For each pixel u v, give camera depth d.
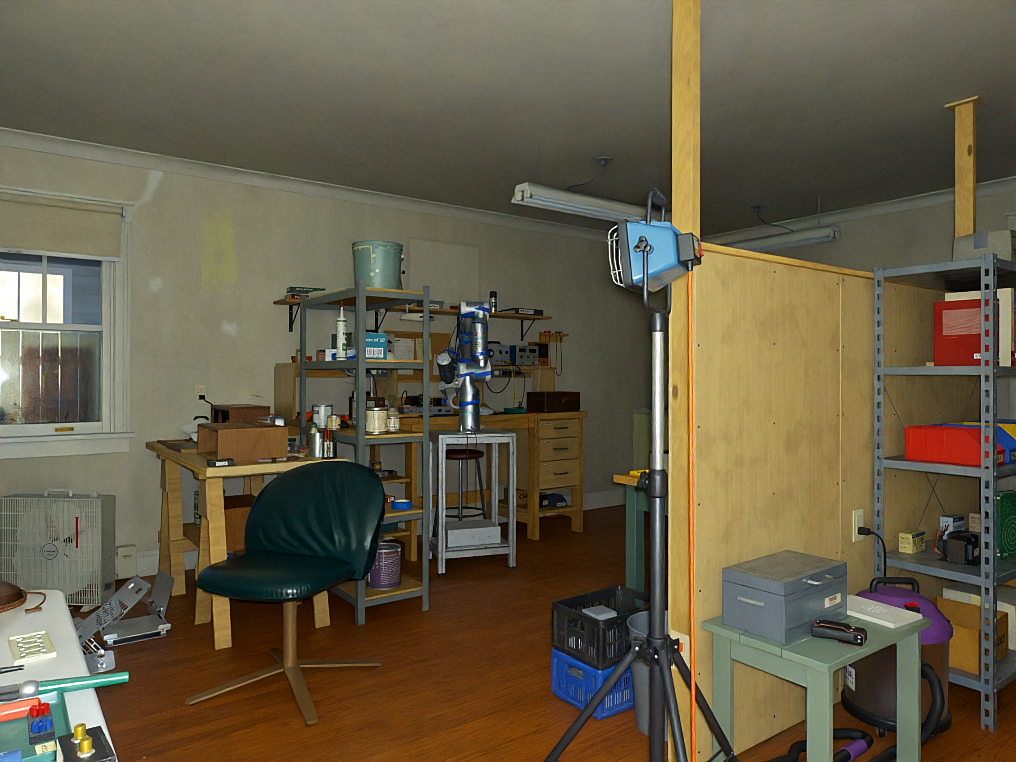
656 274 1.481
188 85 3.085
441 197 5.008
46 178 3.786
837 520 2.488
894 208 5.096
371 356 3.392
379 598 3.325
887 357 2.707
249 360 4.419
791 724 2.315
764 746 2.201
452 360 4.575
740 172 4.377
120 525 3.992
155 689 2.590
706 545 2.056
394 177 4.506
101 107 3.341
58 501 3.477
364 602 3.276
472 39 2.657
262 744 2.205
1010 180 4.489
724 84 3.061
